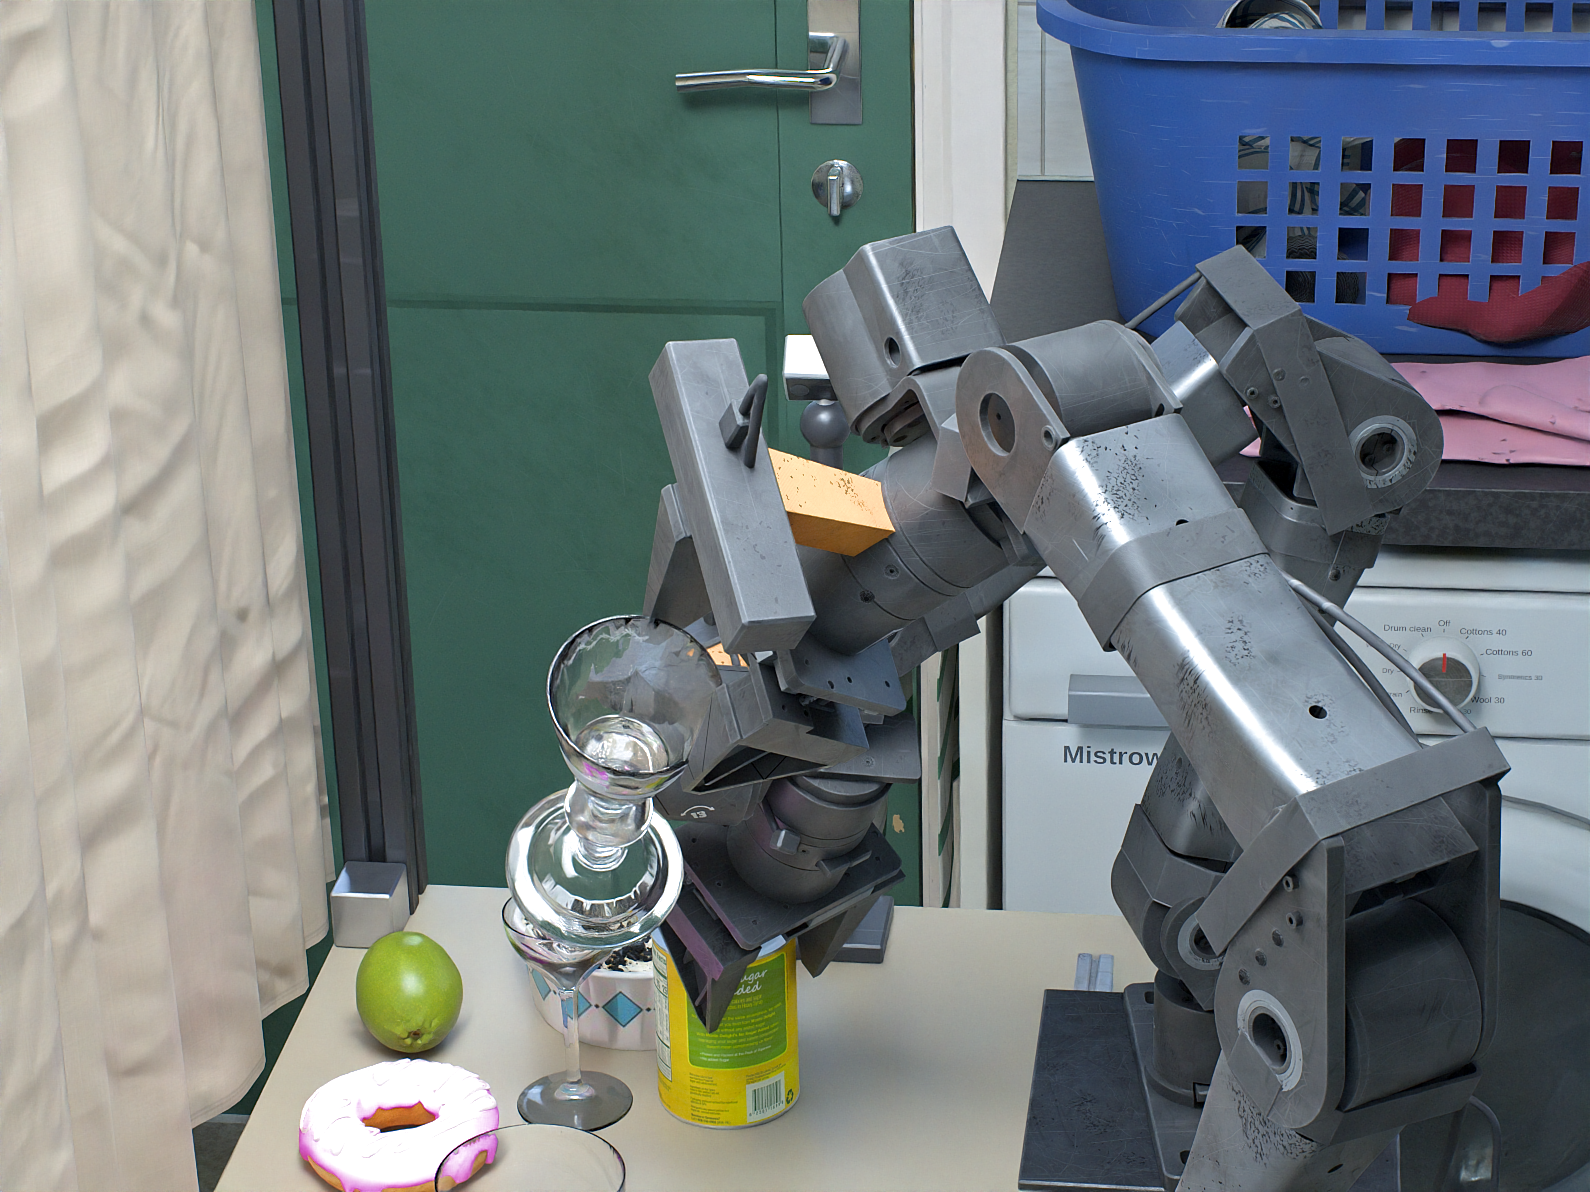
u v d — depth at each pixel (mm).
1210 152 2490
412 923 2181
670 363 1436
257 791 2043
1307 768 1294
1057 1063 1978
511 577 3144
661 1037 1976
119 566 1762
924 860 3195
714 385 1436
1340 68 2445
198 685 1918
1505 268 2513
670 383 1438
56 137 1669
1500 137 2460
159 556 1867
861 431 1493
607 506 3106
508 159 2977
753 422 1404
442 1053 2050
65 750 1716
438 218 3005
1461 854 1304
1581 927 2460
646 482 3092
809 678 1486
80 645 1757
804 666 1487
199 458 1897
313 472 2076
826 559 1489
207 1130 3383
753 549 1405
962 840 2522
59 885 1733
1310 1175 1370
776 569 1404
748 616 1390
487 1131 1931
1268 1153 1360
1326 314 2548
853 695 1506
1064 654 2458
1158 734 2481
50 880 1728
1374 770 1284
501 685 3187
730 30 2911
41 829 1715
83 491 1732
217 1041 1984
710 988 1882
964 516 1457
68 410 1713
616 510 3106
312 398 2058
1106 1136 1913
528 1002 2097
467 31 2937
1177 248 2539
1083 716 2446
